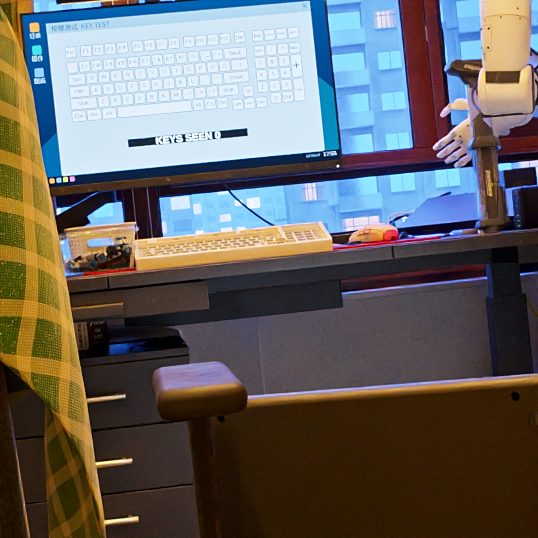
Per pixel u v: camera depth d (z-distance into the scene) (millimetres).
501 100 2510
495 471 1383
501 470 1381
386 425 1405
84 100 3204
